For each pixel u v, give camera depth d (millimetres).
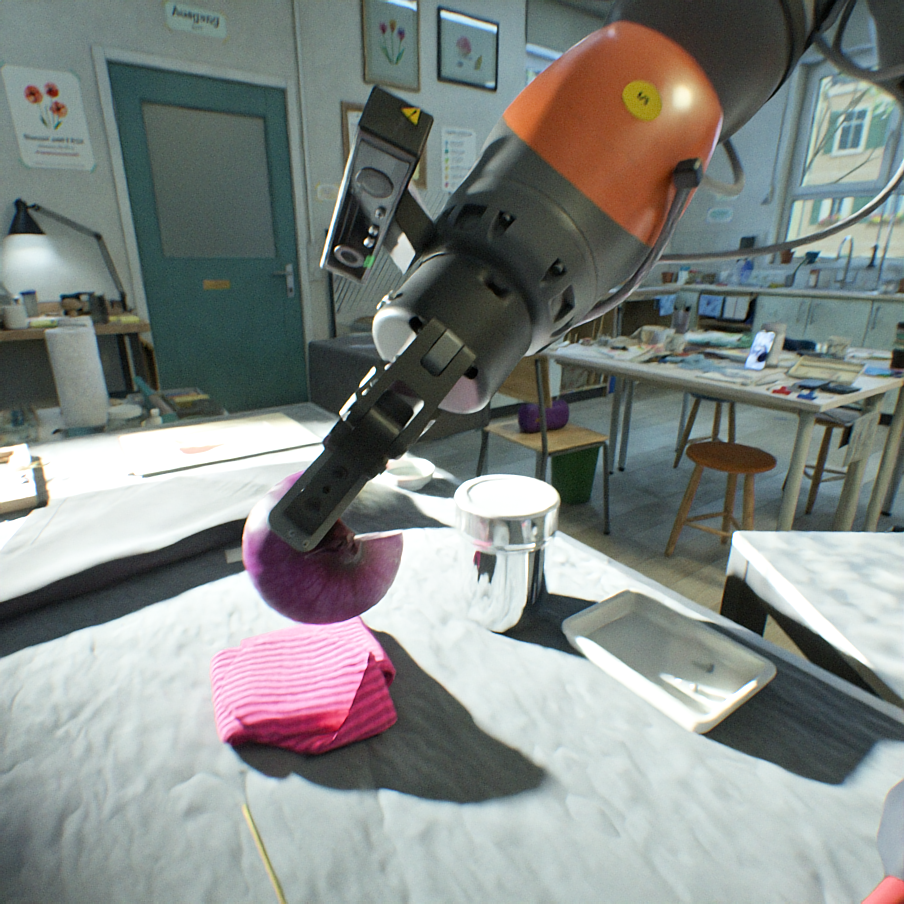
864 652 471
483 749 317
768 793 291
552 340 318
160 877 251
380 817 278
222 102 3127
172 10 2888
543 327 307
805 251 4742
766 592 609
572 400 4679
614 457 3135
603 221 298
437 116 3872
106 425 1418
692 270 5357
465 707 346
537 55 4359
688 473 3182
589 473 2735
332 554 225
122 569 467
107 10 2746
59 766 306
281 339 3668
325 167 3535
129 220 3012
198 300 3324
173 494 637
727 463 2046
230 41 3070
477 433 3877
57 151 2777
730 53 382
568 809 283
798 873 254
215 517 541
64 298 2676
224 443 811
